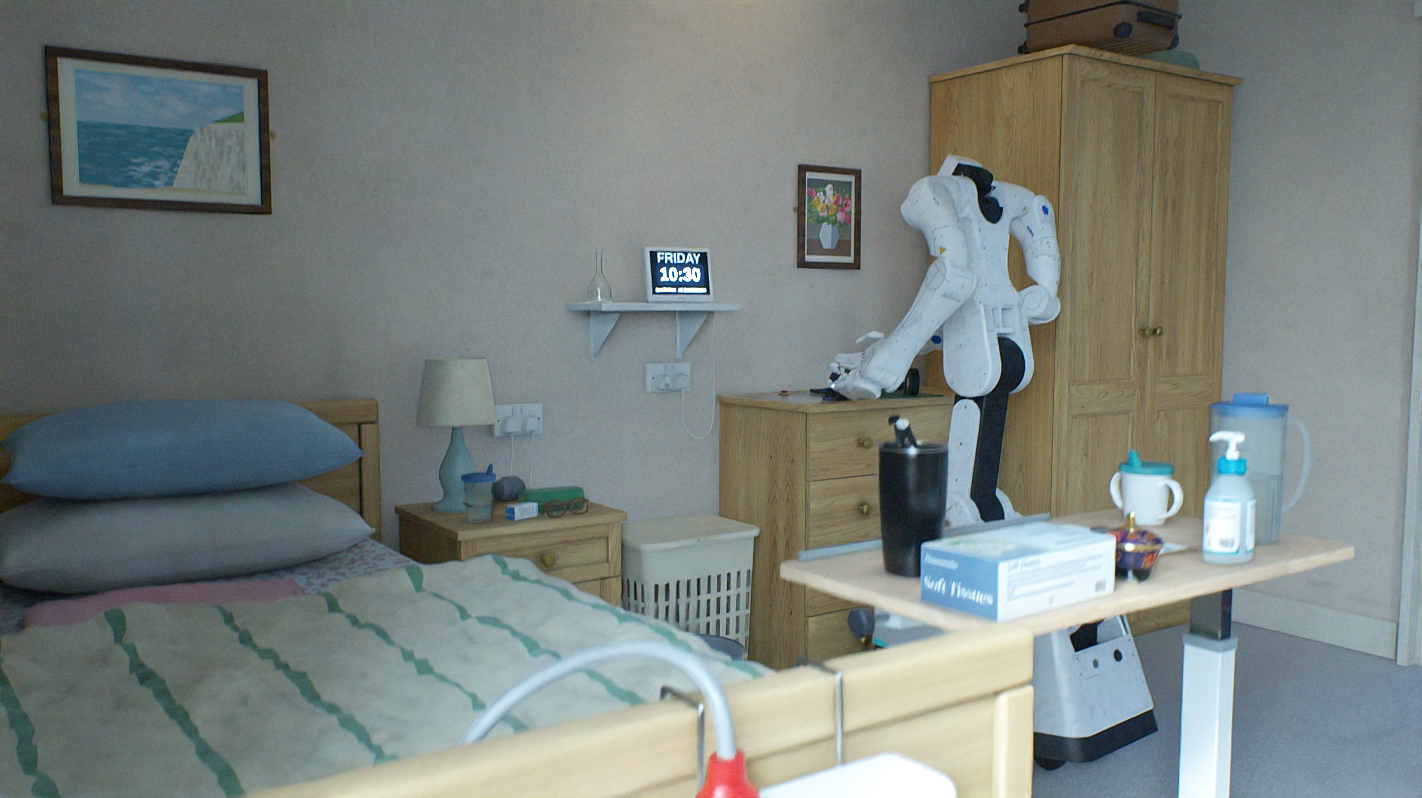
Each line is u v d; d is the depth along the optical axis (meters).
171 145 2.615
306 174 2.796
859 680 1.042
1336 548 1.672
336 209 2.843
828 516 3.224
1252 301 4.026
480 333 3.082
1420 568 3.611
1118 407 3.729
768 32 3.553
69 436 2.136
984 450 3.036
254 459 2.261
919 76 3.928
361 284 2.891
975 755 1.155
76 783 1.153
